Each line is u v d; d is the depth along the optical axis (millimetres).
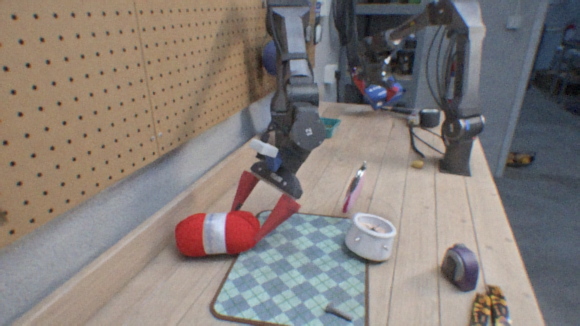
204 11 728
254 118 1088
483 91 2761
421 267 621
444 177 938
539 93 5649
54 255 507
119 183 605
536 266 1971
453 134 914
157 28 607
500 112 2778
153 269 620
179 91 686
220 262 636
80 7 467
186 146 774
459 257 563
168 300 555
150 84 609
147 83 603
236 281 588
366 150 1111
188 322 517
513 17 2495
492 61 2665
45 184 454
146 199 675
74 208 528
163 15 617
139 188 653
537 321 515
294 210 615
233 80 882
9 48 393
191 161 799
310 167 999
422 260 638
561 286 1832
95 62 500
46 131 446
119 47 536
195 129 755
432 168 989
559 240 2184
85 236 553
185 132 722
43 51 429
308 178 937
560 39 7027
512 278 595
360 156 1069
